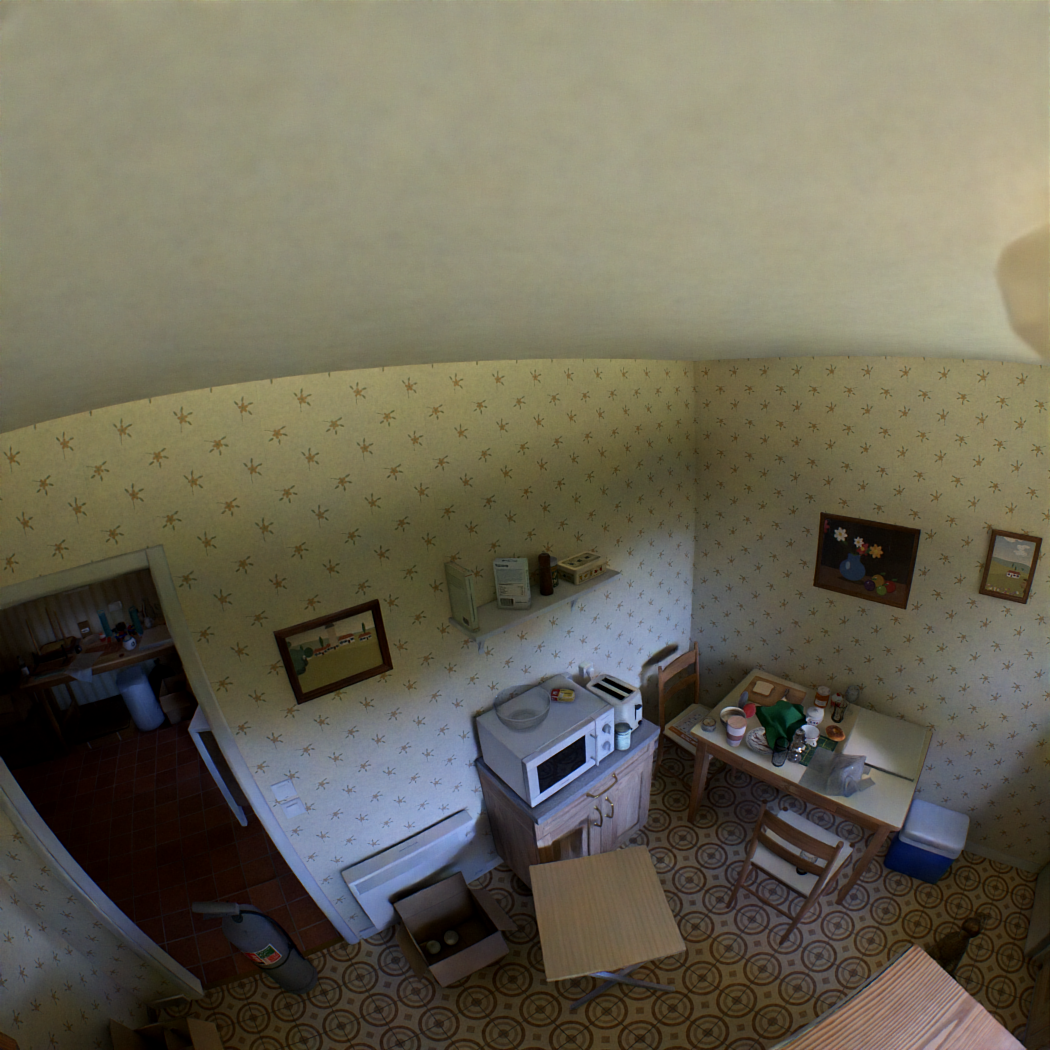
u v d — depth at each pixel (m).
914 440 1.583
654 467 2.302
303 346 0.700
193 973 1.083
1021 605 1.266
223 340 0.509
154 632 3.052
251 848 1.982
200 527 1.073
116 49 0.050
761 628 2.400
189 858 1.788
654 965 1.390
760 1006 1.065
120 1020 0.555
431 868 1.639
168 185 0.137
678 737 2.343
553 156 0.191
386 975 1.358
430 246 0.315
